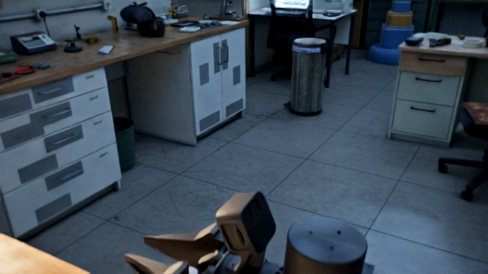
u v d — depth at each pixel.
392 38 5.343
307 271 0.347
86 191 2.458
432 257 2.127
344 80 4.808
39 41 2.505
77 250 2.194
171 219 2.424
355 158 3.085
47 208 2.264
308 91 3.742
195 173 2.903
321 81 3.753
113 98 3.334
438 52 2.930
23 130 2.052
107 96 2.432
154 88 3.265
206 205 2.549
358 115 3.843
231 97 3.540
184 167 2.982
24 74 2.073
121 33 3.014
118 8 3.188
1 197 2.059
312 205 2.541
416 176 2.845
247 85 4.679
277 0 4.348
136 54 2.525
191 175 2.879
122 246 2.216
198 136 3.384
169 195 2.654
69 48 2.508
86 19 2.979
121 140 2.822
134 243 2.237
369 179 2.813
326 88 4.556
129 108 3.500
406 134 3.307
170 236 0.471
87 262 2.111
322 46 3.589
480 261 2.105
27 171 2.118
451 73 2.976
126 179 2.839
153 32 2.854
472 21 5.781
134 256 0.445
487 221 2.395
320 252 0.348
